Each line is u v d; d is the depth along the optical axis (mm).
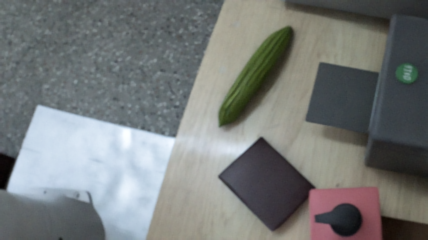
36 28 1603
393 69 494
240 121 625
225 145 611
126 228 691
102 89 1502
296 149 611
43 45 1572
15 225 475
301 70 657
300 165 602
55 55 1555
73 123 760
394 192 590
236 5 700
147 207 706
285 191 570
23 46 1571
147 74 1527
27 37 1587
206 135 616
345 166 602
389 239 565
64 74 1523
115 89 1502
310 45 673
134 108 1476
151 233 561
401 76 486
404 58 499
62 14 1628
